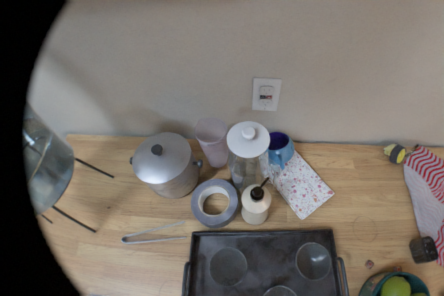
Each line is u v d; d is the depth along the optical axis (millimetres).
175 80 502
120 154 637
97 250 477
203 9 362
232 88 525
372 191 621
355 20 375
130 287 441
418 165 634
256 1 351
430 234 545
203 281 462
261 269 486
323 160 672
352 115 611
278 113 605
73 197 546
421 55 430
